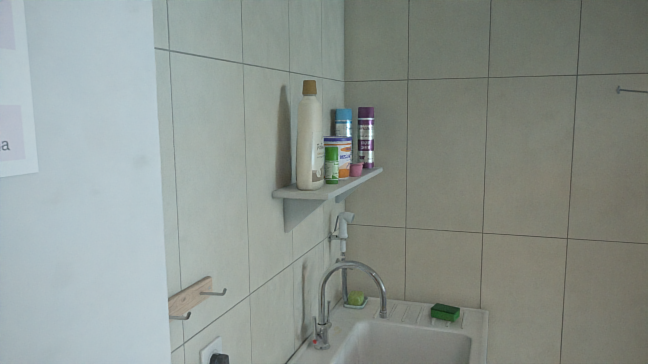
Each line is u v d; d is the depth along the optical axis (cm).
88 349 36.3
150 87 41.6
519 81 190.1
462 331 184.8
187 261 108.0
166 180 100.1
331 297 205.5
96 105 36.1
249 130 132.6
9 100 29.6
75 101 34.3
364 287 221.1
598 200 186.9
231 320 127.2
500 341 205.3
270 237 147.4
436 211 206.6
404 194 209.9
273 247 149.7
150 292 42.6
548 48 185.5
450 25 195.3
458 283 207.6
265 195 143.2
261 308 143.5
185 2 103.8
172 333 103.8
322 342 171.4
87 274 35.9
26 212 31.1
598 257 189.5
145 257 41.8
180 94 103.4
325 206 194.0
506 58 190.5
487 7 190.2
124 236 39.4
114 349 38.8
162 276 44.1
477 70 194.3
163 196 99.3
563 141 188.0
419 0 197.7
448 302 210.0
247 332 135.8
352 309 206.0
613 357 192.5
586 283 192.0
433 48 198.4
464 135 199.1
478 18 191.7
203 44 110.7
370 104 209.4
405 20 200.4
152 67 41.8
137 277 41.0
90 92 35.6
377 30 204.5
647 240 183.5
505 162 195.5
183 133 104.9
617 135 182.1
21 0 30.1
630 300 188.0
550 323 198.2
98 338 37.1
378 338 194.5
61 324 33.9
